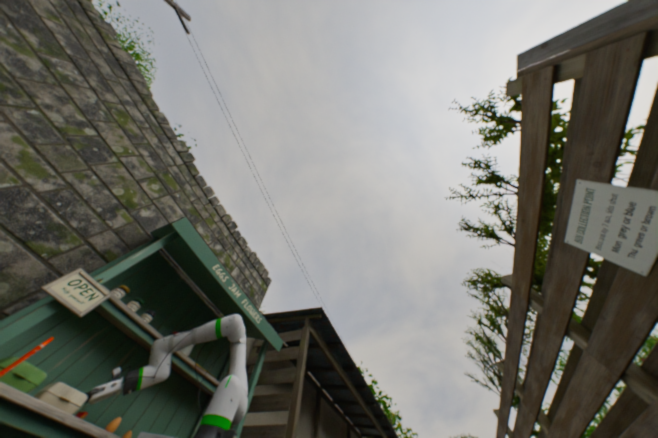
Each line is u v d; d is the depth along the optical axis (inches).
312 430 103.48
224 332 43.17
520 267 52.95
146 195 61.60
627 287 30.13
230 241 94.51
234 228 100.14
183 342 40.30
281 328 99.27
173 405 47.47
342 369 103.56
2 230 33.20
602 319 35.48
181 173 78.77
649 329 28.94
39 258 36.31
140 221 57.04
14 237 34.23
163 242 44.62
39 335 32.27
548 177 43.79
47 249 37.52
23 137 39.20
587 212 32.34
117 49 66.57
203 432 26.16
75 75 51.97
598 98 26.35
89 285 29.47
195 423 50.55
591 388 42.20
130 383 32.93
